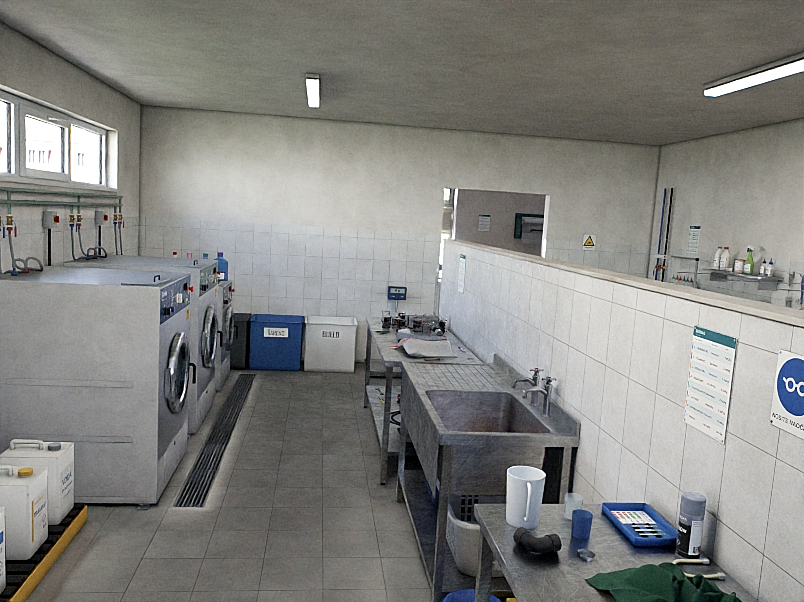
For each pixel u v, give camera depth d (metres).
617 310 2.549
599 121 6.670
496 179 8.048
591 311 2.789
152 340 3.829
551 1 3.184
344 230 7.901
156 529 3.684
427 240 8.038
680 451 2.071
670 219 7.940
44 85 4.889
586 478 2.764
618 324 2.535
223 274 6.798
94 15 3.916
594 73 4.612
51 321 3.748
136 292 3.785
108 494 3.910
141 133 7.487
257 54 4.659
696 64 4.199
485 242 12.660
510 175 8.062
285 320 7.894
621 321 2.511
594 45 3.905
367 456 4.989
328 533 3.758
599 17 3.381
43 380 3.780
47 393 3.795
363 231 7.930
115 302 3.778
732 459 1.815
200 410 5.365
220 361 6.407
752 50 3.808
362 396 6.621
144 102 7.265
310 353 7.482
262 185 7.720
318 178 7.788
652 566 1.730
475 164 7.993
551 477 3.164
